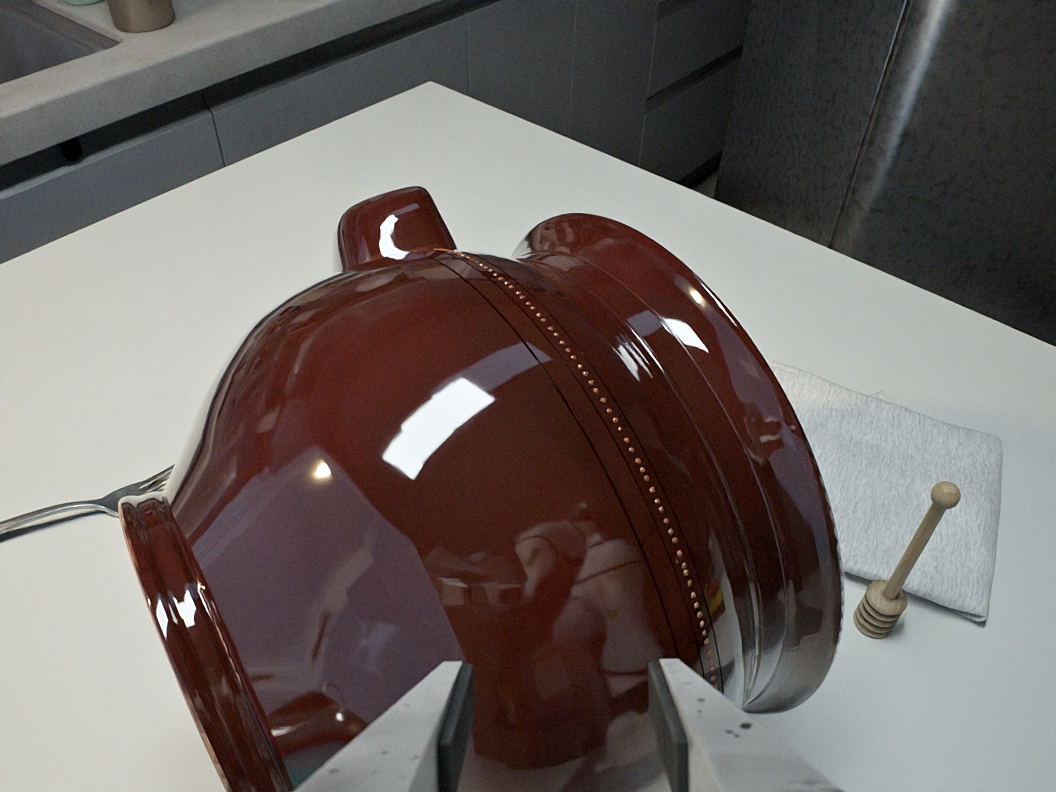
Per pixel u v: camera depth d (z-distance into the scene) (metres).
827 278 0.656
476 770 0.209
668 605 0.221
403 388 0.221
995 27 1.244
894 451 0.508
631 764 0.223
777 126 1.757
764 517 0.254
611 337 0.252
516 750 0.208
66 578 0.443
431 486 0.209
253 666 0.222
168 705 0.394
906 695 0.405
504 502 0.209
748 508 0.251
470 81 1.393
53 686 0.399
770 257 0.675
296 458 0.221
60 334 0.588
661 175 2.115
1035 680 0.411
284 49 1.060
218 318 0.604
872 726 0.393
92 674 0.404
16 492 0.484
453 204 0.723
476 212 0.715
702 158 2.261
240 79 1.053
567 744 0.211
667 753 0.121
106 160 0.964
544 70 1.536
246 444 0.233
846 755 0.383
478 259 0.272
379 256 0.296
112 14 0.988
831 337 0.603
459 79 1.370
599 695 0.212
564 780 0.215
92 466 0.500
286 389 0.232
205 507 0.239
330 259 0.660
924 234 1.507
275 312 0.269
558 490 0.213
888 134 1.388
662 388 0.250
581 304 0.261
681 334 0.263
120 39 0.998
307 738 0.220
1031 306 1.669
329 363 0.231
